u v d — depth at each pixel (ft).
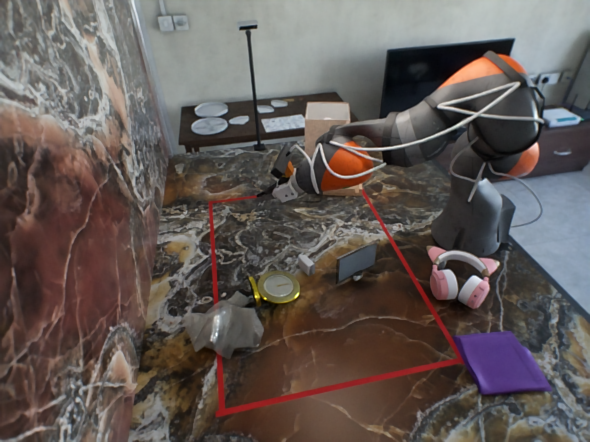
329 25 9.051
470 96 2.718
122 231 3.550
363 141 6.908
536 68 10.888
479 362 3.431
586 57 10.891
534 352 3.533
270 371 3.430
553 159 10.594
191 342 3.684
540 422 3.057
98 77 3.513
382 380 3.343
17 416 1.754
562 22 10.234
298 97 9.726
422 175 5.959
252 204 5.447
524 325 3.763
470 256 4.175
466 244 4.462
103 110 3.513
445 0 9.269
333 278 4.294
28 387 1.858
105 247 3.075
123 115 4.146
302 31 9.005
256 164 6.339
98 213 3.030
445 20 9.551
